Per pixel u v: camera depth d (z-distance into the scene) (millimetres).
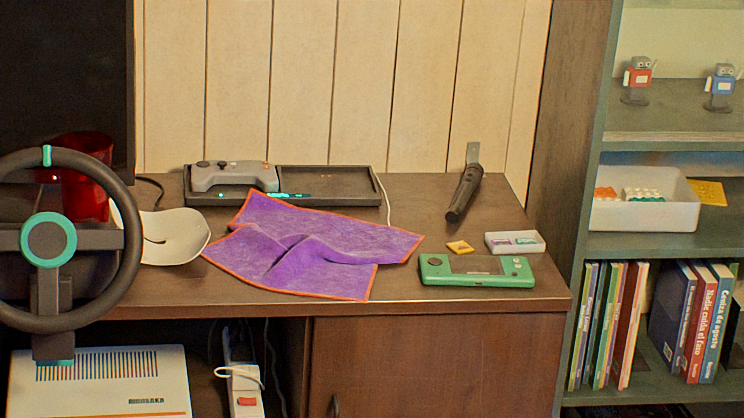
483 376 2242
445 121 2581
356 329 2167
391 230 2336
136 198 2394
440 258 2234
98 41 2192
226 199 2377
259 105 2512
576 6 2359
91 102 2236
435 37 2504
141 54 2438
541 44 2541
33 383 2303
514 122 2603
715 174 2688
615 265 2431
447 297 2160
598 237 2423
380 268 2229
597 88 2256
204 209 2374
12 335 2537
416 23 2487
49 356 2078
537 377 2259
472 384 2246
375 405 2236
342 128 2557
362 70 2512
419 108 2561
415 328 2182
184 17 2420
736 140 2328
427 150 2602
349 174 2510
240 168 2445
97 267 2050
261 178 2417
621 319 2526
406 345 2194
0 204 2309
